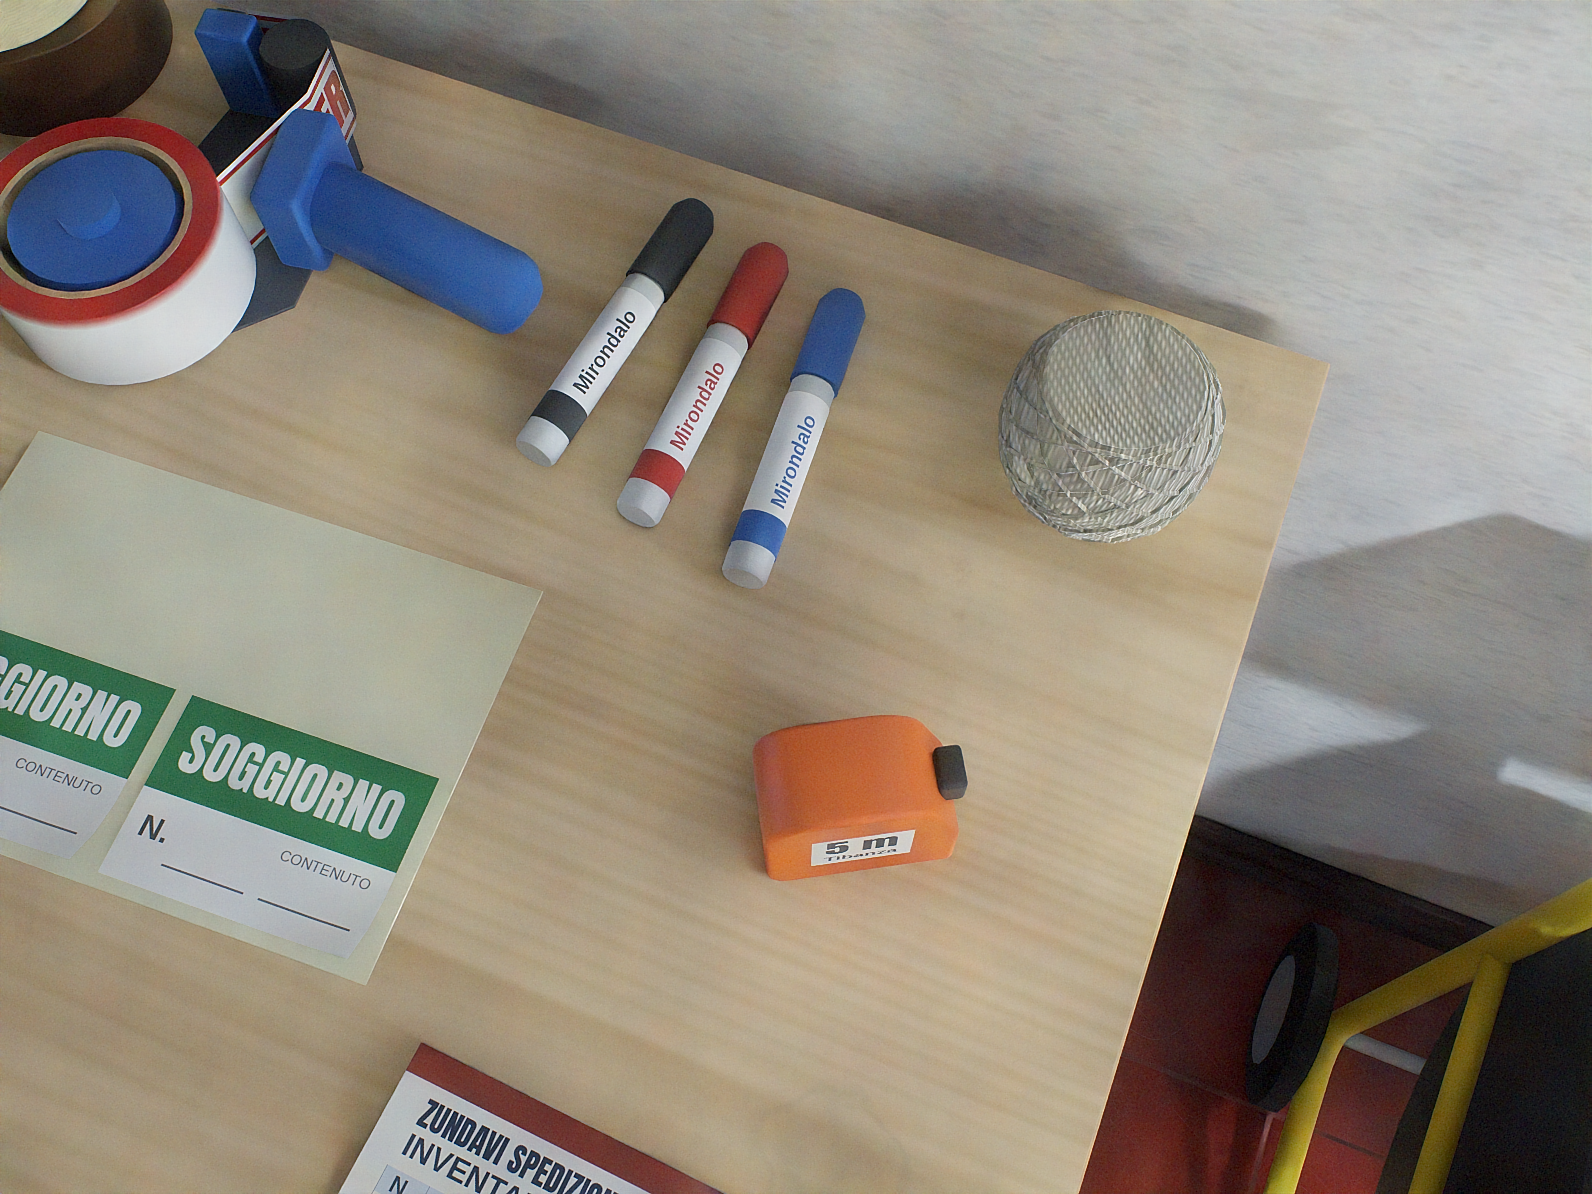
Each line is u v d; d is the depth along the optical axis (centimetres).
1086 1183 123.2
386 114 72.1
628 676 60.6
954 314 67.6
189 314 63.7
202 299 63.8
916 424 65.3
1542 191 58.3
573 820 58.1
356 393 65.8
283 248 66.8
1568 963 89.5
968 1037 54.9
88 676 60.2
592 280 68.3
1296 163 61.7
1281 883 131.1
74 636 61.0
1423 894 124.1
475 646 60.9
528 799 58.5
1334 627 92.5
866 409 65.6
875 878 57.3
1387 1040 127.9
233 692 60.1
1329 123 59.3
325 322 67.3
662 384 66.1
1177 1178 123.3
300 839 57.6
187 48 73.7
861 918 56.7
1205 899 132.6
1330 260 65.7
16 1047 54.6
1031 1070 54.5
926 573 62.5
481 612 61.5
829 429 65.2
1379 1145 124.5
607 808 58.3
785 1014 55.2
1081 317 59.6
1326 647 95.0
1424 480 76.6
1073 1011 55.3
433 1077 53.7
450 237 64.1
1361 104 57.9
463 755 59.1
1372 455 76.4
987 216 71.8
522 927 56.5
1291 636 95.5
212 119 71.9
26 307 61.4
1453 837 112.3
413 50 77.5
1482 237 61.4
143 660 60.6
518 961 56.0
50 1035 54.8
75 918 56.5
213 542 62.7
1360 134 59.2
